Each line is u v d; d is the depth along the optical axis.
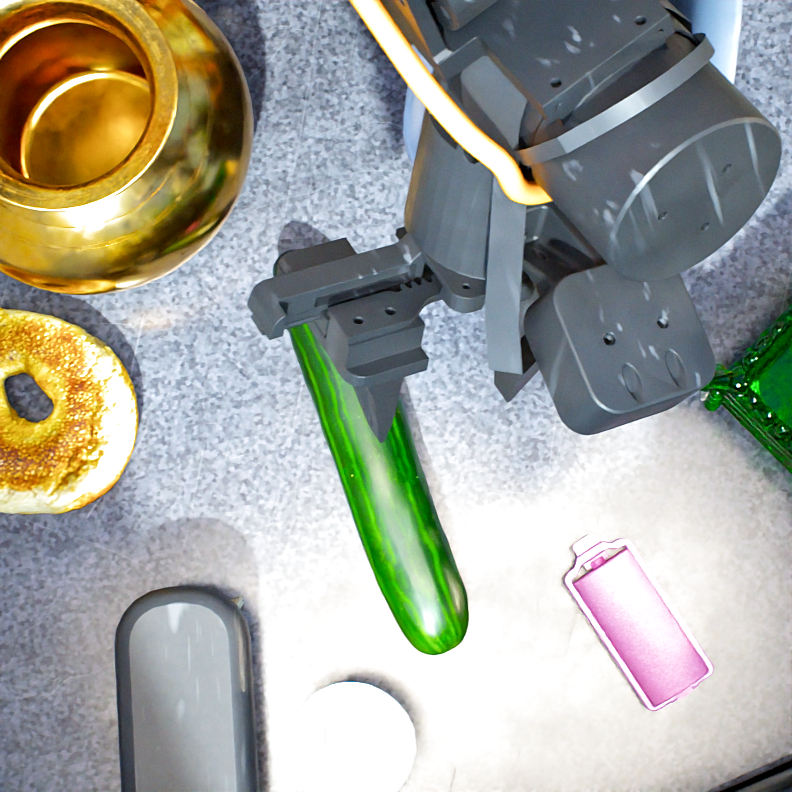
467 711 1.004
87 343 0.997
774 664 1.004
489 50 0.623
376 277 0.723
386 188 1.026
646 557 1.009
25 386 1.021
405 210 0.727
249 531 1.013
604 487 1.012
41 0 0.902
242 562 1.012
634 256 0.626
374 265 0.716
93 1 0.900
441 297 0.714
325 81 1.031
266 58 1.033
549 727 1.003
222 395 1.019
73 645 1.010
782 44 1.030
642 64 0.615
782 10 1.031
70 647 1.009
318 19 1.034
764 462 1.012
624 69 0.614
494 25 0.624
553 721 1.003
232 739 0.951
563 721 1.003
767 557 1.008
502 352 0.681
